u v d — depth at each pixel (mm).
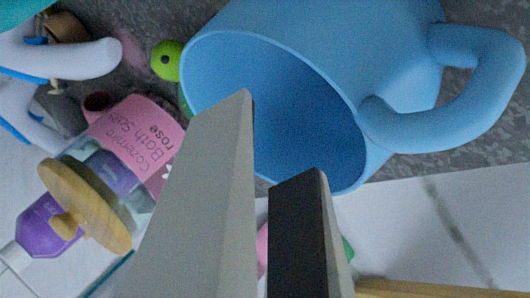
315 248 104
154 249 81
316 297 97
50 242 602
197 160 94
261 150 310
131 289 77
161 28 442
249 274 73
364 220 995
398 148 187
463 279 1107
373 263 1017
